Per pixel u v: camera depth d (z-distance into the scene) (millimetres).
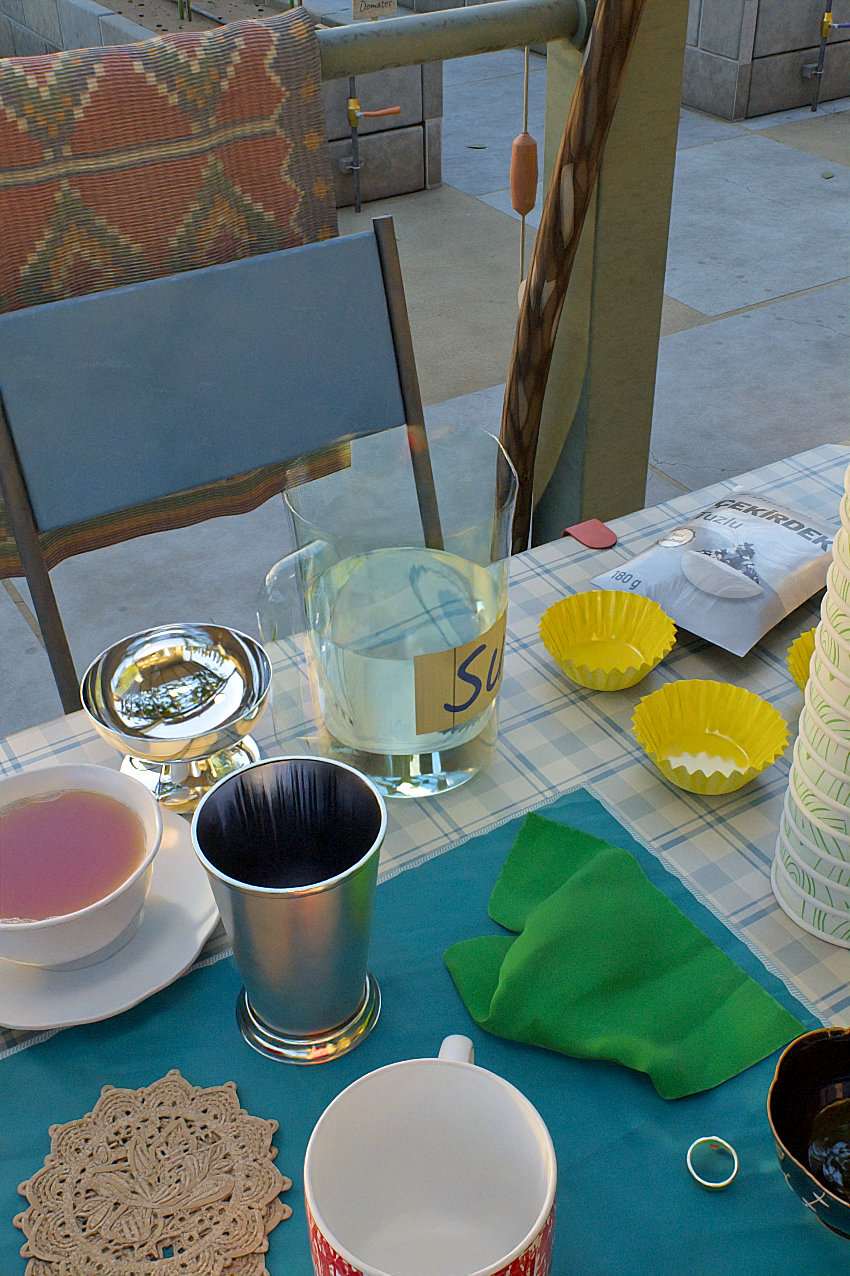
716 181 3805
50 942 600
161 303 1134
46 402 1109
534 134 4191
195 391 1170
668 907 664
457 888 679
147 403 1151
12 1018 599
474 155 4034
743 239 3442
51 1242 529
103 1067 598
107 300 1112
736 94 4203
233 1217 537
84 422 1129
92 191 1131
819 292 3160
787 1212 538
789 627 852
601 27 1255
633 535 942
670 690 764
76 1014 601
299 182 1221
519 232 3514
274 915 536
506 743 768
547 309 1440
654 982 628
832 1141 543
